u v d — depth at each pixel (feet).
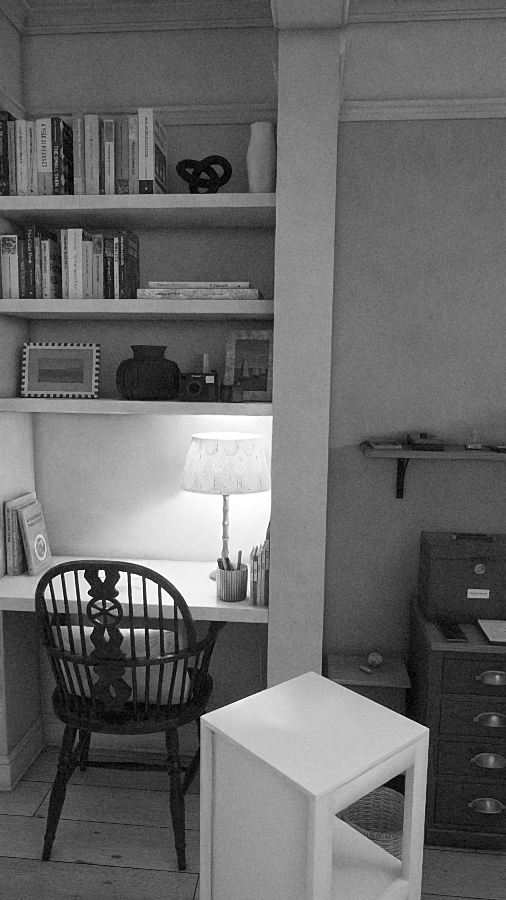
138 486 8.289
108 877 6.508
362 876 4.018
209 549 8.302
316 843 3.318
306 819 3.413
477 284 7.586
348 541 8.114
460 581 7.164
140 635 6.583
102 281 7.209
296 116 6.044
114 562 5.997
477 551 7.104
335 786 3.370
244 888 3.876
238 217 7.243
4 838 7.030
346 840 4.327
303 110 6.032
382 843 6.021
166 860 6.746
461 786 6.915
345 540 8.117
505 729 6.791
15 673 8.010
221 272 7.854
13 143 7.056
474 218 7.499
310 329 6.274
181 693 6.745
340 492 8.047
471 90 7.333
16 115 7.557
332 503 8.074
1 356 7.438
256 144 7.010
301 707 4.136
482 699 6.772
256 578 6.742
